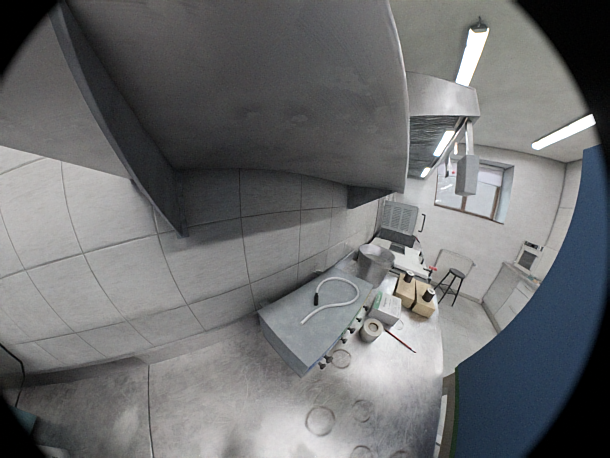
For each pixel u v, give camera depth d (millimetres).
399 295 424
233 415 97
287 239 404
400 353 209
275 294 440
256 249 339
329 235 571
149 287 162
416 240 1280
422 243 1496
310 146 129
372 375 179
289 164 237
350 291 369
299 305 330
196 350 248
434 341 179
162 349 167
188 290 232
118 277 108
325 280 428
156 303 174
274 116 66
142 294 149
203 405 99
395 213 1117
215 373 197
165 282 190
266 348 316
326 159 180
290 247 423
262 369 240
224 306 310
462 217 809
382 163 137
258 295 387
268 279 397
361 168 199
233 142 107
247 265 333
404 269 641
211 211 237
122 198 101
